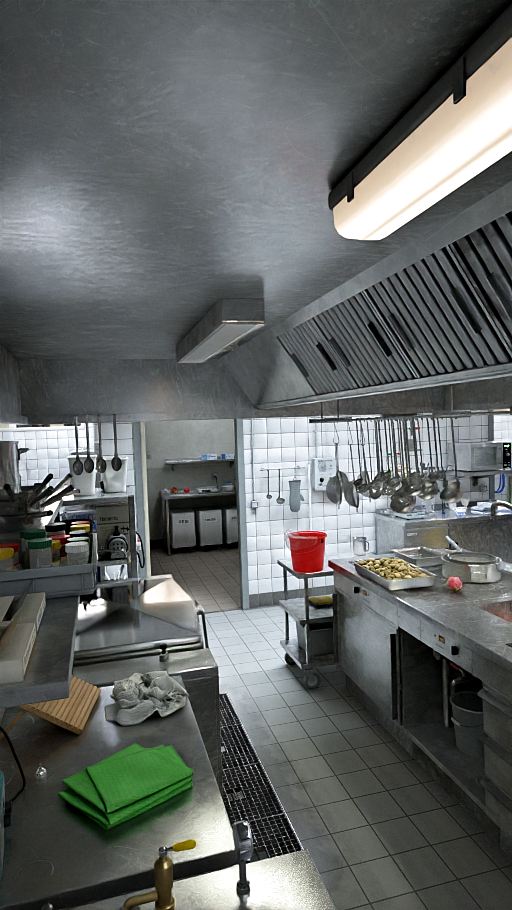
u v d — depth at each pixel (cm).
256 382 374.9
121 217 133.1
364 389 245.2
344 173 113.8
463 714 296.1
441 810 283.7
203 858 136.7
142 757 170.2
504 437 1087.1
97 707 211.2
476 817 273.7
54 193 118.9
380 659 345.5
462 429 659.3
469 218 136.9
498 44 71.1
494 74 72.3
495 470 627.1
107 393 392.1
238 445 588.6
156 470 915.1
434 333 179.9
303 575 407.6
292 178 115.2
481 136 80.3
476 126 78.5
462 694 314.2
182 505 928.7
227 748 344.3
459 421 657.8
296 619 415.3
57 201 123.0
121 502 424.4
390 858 254.1
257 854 259.1
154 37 73.1
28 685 125.0
